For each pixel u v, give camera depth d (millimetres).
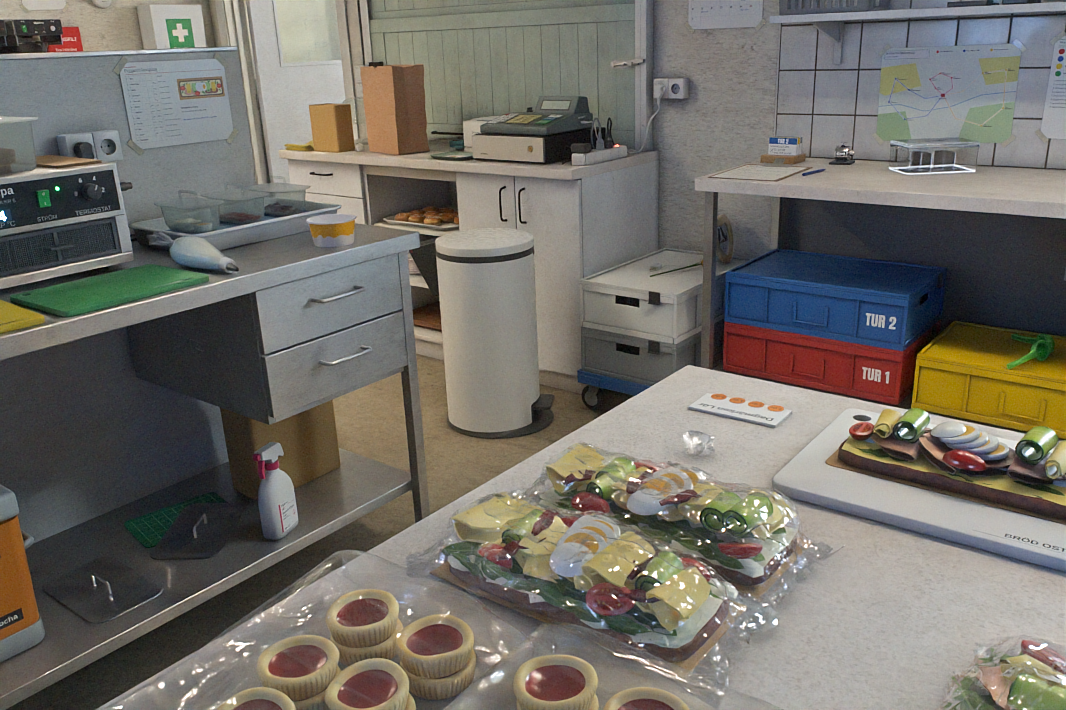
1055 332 2948
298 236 2252
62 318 1625
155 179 2373
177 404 2543
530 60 3849
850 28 3063
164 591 2011
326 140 4013
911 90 3001
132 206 2338
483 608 714
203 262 1909
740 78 3353
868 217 3211
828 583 729
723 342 3398
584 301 3302
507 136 3411
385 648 647
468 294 3093
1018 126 2841
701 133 3513
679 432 1015
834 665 635
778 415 1040
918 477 851
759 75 3305
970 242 3028
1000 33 2798
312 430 2464
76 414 2321
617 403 3521
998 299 3025
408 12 4214
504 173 3400
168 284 1783
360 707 569
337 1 4496
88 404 2341
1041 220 2879
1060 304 2915
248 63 5241
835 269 3057
